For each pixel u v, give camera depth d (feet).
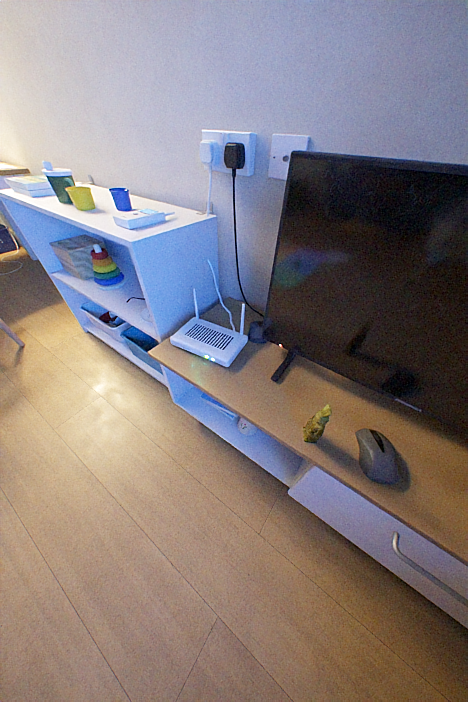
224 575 2.006
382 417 1.682
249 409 1.683
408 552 1.440
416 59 1.139
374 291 1.254
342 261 1.258
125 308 2.802
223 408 2.617
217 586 1.956
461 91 1.119
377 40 1.172
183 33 1.621
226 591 1.937
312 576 2.025
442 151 1.261
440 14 1.035
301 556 2.118
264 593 1.938
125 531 2.195
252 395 1.774
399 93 1.230
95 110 2.457
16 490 2.399
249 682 1.621
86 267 3.213
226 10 1.427
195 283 2.442
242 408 1.687
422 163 0.882
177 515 2.303
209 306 2.865
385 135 1.349
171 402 3.248
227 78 1.626
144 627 1.779
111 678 1.609
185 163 2.208
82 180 3.324
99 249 2.855
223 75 1.630
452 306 1.090
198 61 1.667
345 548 2.173
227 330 2.178
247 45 1.465
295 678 1.641
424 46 1.105
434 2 1.027
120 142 2.515
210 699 1.566
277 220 2.016
